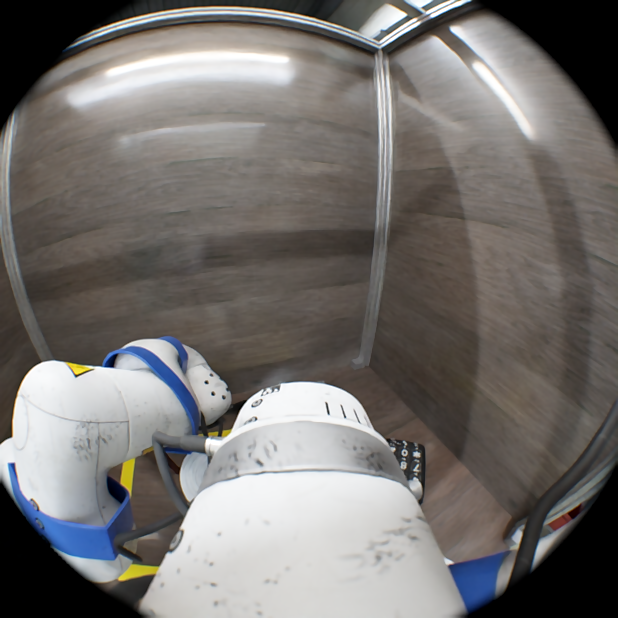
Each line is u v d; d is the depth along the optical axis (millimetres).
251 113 322
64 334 325
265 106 324
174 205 349
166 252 379
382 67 314
